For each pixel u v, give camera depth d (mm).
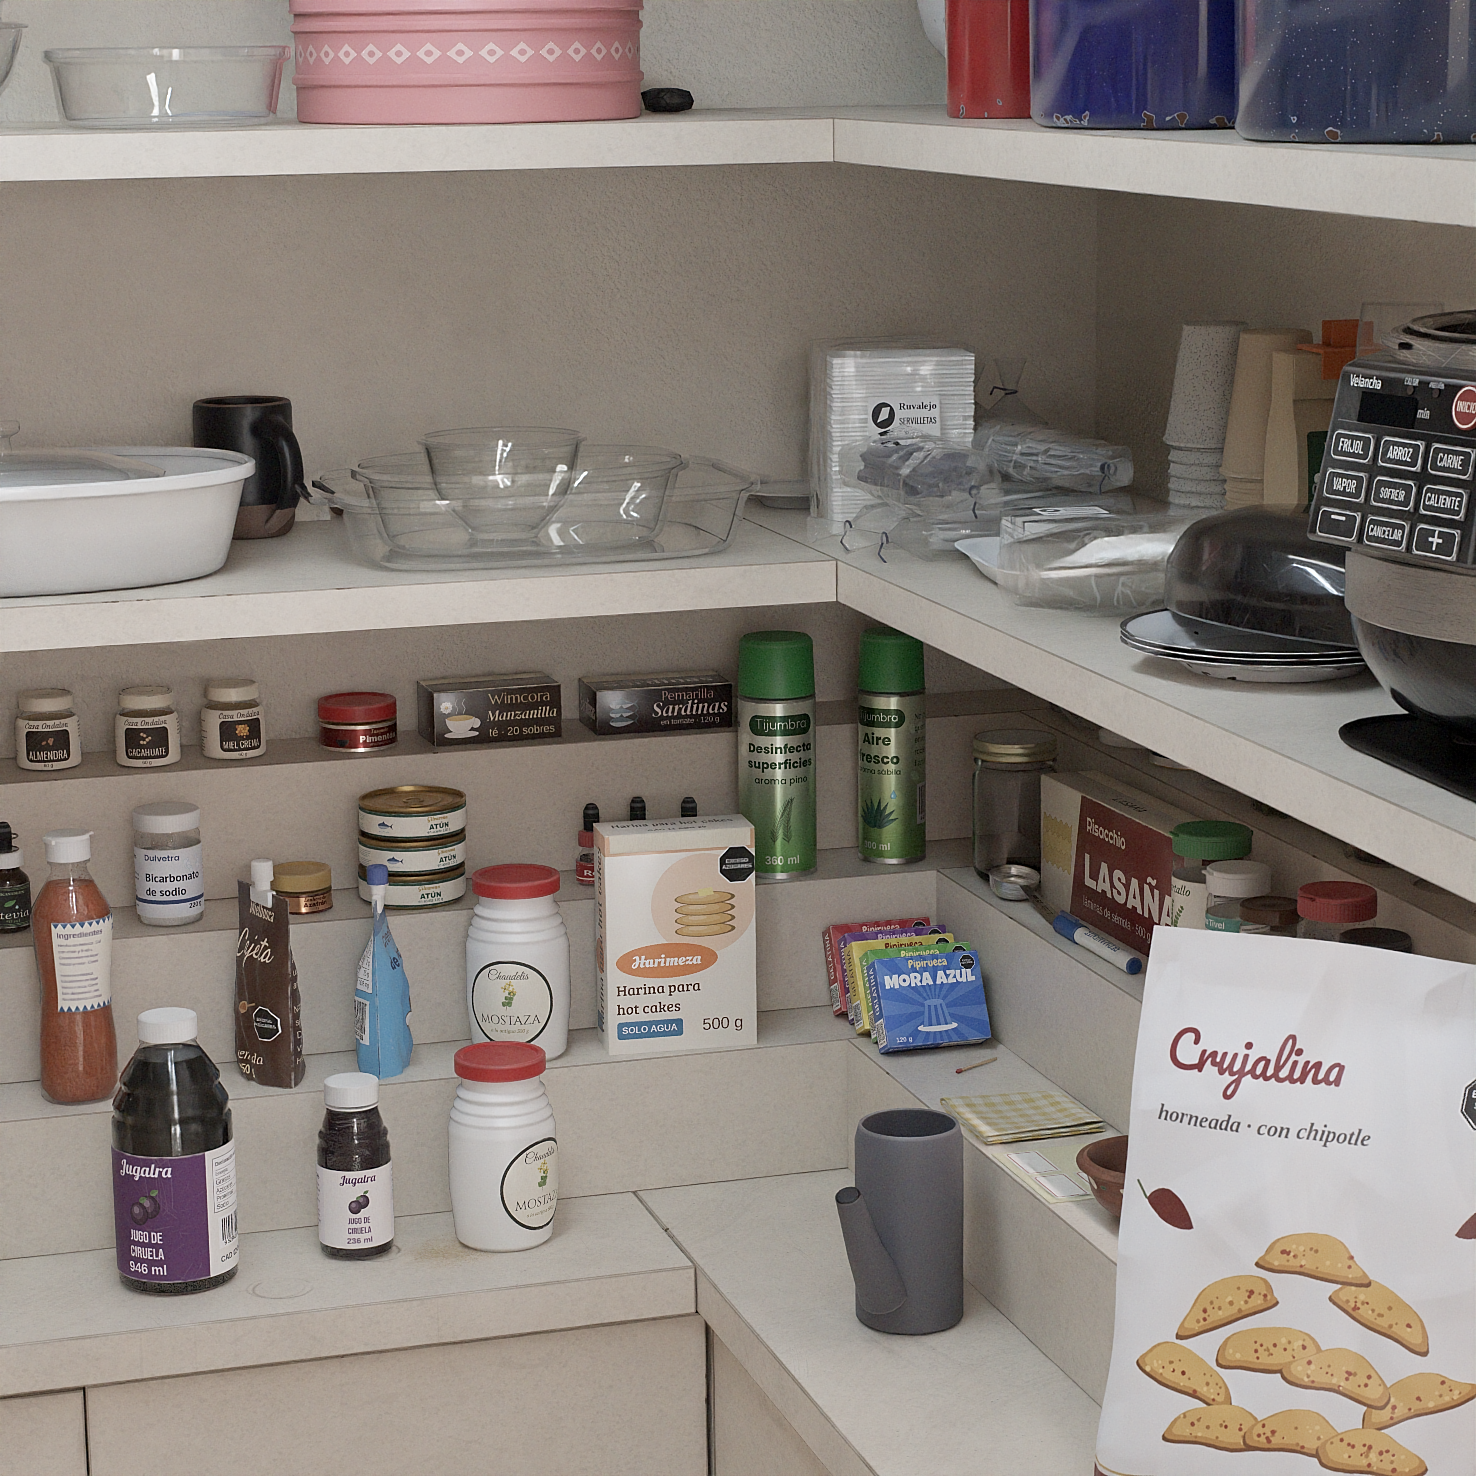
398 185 2987
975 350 3166
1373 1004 1873
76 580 2628
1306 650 2268
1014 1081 2799
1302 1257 1857
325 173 2588
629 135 2649
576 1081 2860
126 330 2943
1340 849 2591
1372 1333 1851
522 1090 2738
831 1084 2926
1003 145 2358
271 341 2980
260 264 2965
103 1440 2622
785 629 3163
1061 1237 2479
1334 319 2735
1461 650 1876
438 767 2984
